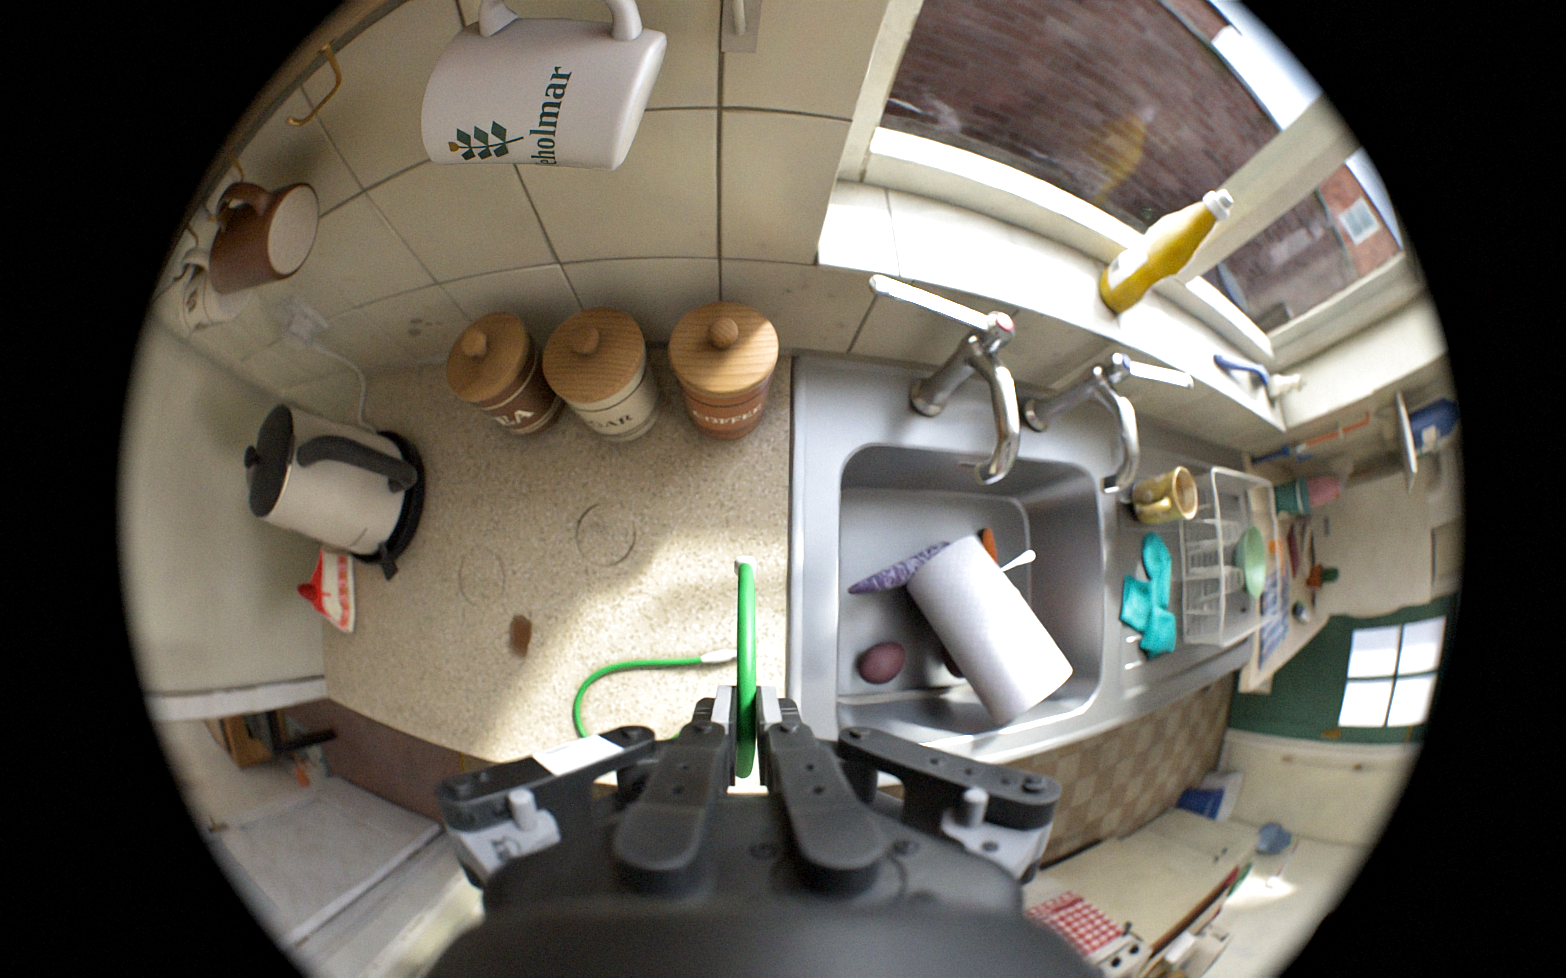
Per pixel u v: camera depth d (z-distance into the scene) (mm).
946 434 502
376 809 833
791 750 82
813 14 112
